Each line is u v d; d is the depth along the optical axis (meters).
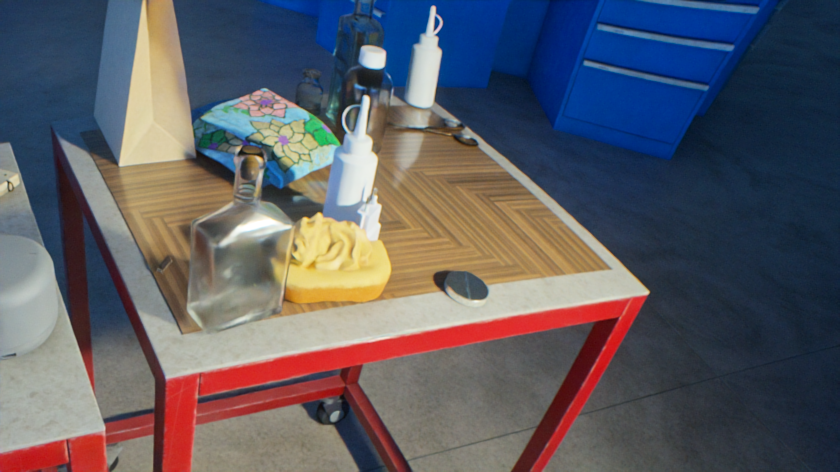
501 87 2.748
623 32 2.064
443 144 0.818
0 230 0.711
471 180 0.760
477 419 1.498
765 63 3.196
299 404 1.547
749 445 1.407
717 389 1.531
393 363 1.615
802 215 2.095
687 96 2.156
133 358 1.657
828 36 3.526
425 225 0.695
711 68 2.057
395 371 1.599
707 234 2.006
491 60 2.611
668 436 1.440
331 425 1.506
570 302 0.617
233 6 3.395
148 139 0.772
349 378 1.387
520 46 2.739
